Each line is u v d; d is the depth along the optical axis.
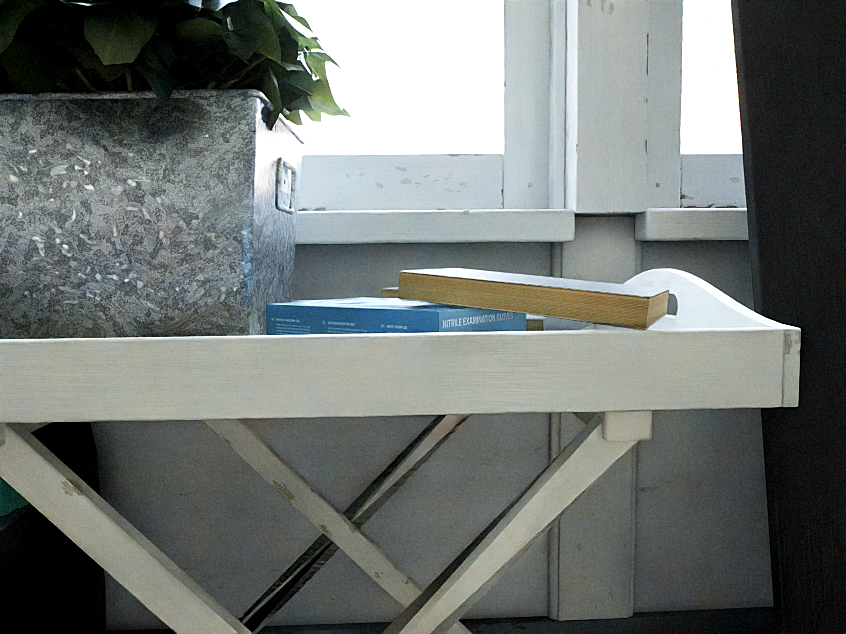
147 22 0.537
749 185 0.813
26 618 0.831
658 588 1.018
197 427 0.963
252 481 0.974
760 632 1.017
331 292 0.953
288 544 0.985
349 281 0.953
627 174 0.896
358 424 0.974
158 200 0.617
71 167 0.611
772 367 0.464
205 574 0.983
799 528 0.766
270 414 0.453
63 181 0.613
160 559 0.496
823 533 0.767
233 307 0.633
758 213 0.802
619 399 0.462
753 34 0.826
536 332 0.457
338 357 0.452
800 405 0.781
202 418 0.452
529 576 1.007
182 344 0.447
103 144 0.608
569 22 0.909
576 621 1.002
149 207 0.618
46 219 0.619
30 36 0.564
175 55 0.584
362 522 0.883
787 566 0.761
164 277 0.628
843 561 0.765
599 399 0.461
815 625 0.756
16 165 0.611
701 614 1.012
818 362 0.787
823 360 0.788
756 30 0.826
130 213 0.618
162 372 0.448
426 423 0.978
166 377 0.449
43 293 0.630
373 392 0.455
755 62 0.822
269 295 0.721
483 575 0.483
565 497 0.481
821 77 0.824
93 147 0.609
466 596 0.484
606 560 0.994
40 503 0.484
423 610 0.493
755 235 0.802
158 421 0.959
